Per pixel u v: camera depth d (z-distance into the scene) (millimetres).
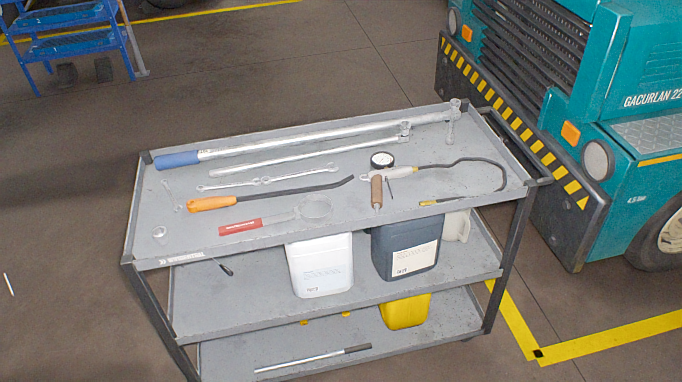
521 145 1358
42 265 2175
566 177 1618
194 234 1164
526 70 1777
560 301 1904
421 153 1368
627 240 1640
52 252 2235
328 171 1325
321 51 3743
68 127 3082
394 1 4509
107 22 4494
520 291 1952
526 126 1817
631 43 1327
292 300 1410
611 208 1493
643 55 1366
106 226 2355
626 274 1985
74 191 2576
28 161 2814
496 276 1432
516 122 1886
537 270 2029
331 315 1758
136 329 1895
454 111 1321
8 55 4055
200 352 1650
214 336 1317
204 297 1432
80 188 2593
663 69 1411
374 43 3811
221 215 1211
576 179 1565
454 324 1704
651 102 1503
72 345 1847
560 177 1654
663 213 1641
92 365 1778
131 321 1925
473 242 1549
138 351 1819
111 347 1836
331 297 1412
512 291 1954
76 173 2699
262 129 2945
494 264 1476
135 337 1867
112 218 2398
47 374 1753
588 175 1530
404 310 1612
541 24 1649
